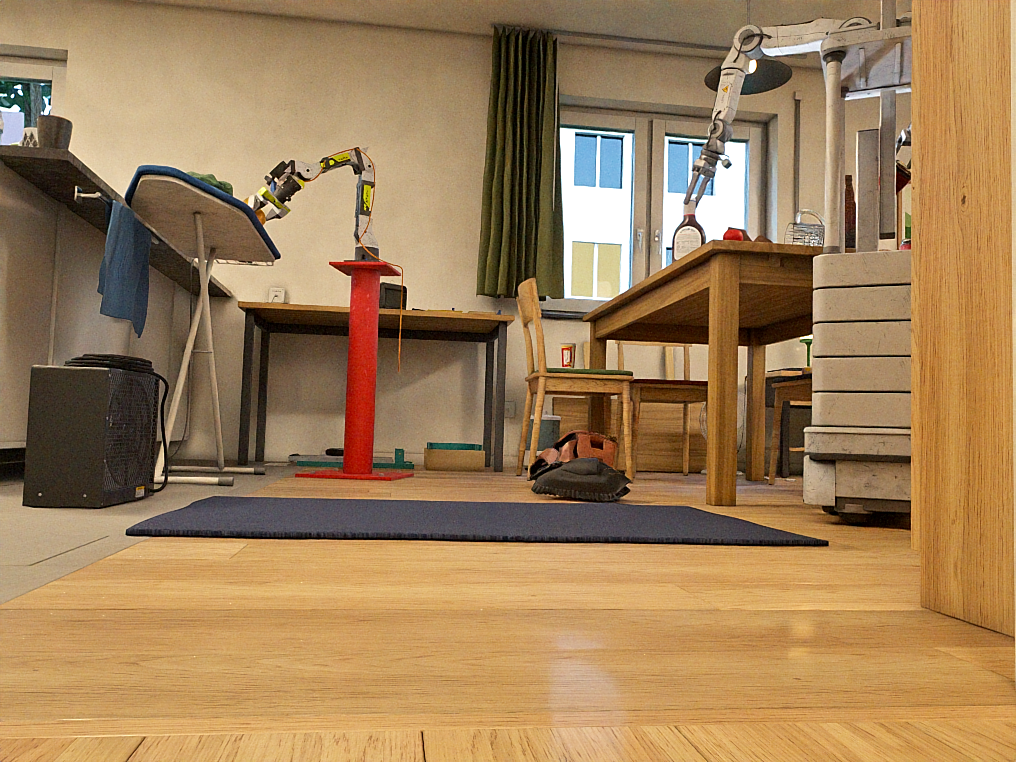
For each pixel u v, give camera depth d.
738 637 0.780
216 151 4.515
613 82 4.861
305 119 4.594
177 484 2.532
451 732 0.508
